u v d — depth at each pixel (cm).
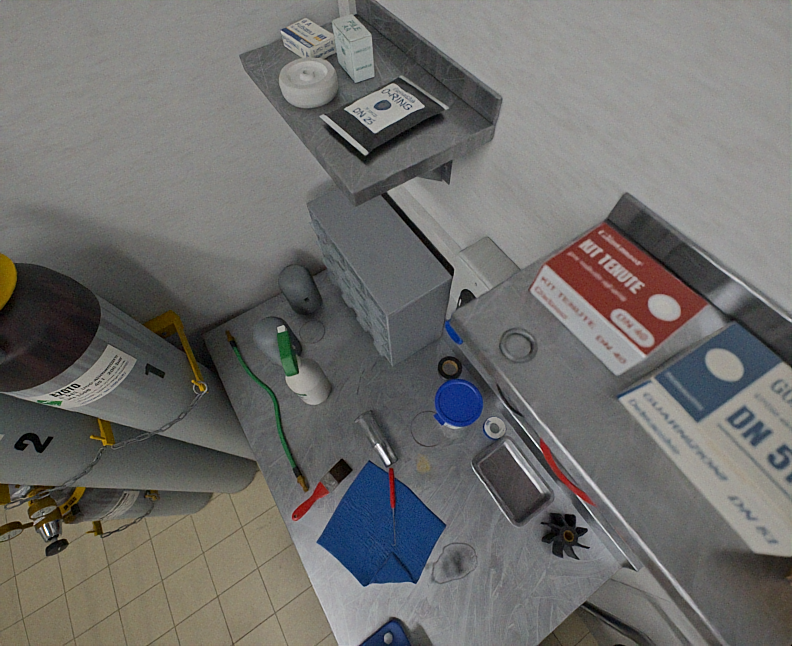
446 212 70.7
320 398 90.5
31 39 46.7
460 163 58.6
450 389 84.9
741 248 30.7
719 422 24.6
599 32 31.6
